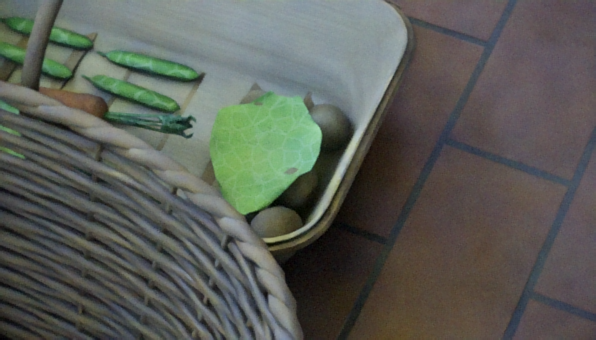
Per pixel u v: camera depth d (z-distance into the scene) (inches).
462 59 55.07
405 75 54.64
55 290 45.65
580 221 50.83
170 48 54.90
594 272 49.64
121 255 43.06
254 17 52.98
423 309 48.84
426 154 52.53
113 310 44.52
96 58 54.99
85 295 45.07
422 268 49.77
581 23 56.07
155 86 54.20
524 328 48.40
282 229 49.03
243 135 51.21
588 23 56.07
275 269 38.24
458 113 53.59
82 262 44.14
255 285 38.86
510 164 52.25
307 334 48.32
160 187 40.71
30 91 41.61
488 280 49.48
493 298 49.07
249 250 38.60
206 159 52.26
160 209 41.14
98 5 55.11
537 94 54.08
